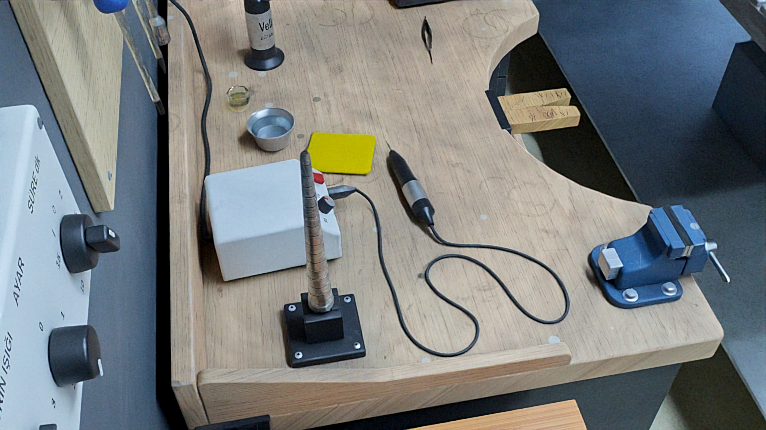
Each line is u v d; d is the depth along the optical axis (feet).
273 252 2.936
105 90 2.173
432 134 3.582
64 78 1.753
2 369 0.957
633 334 2.837
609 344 2.810
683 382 6.127
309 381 2.527
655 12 8.233
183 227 2.838
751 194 6.435
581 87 7.403
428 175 3.402
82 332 1.151
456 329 2.861
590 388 2.997
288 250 2.950
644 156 6.756
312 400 2.609
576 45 7.855
